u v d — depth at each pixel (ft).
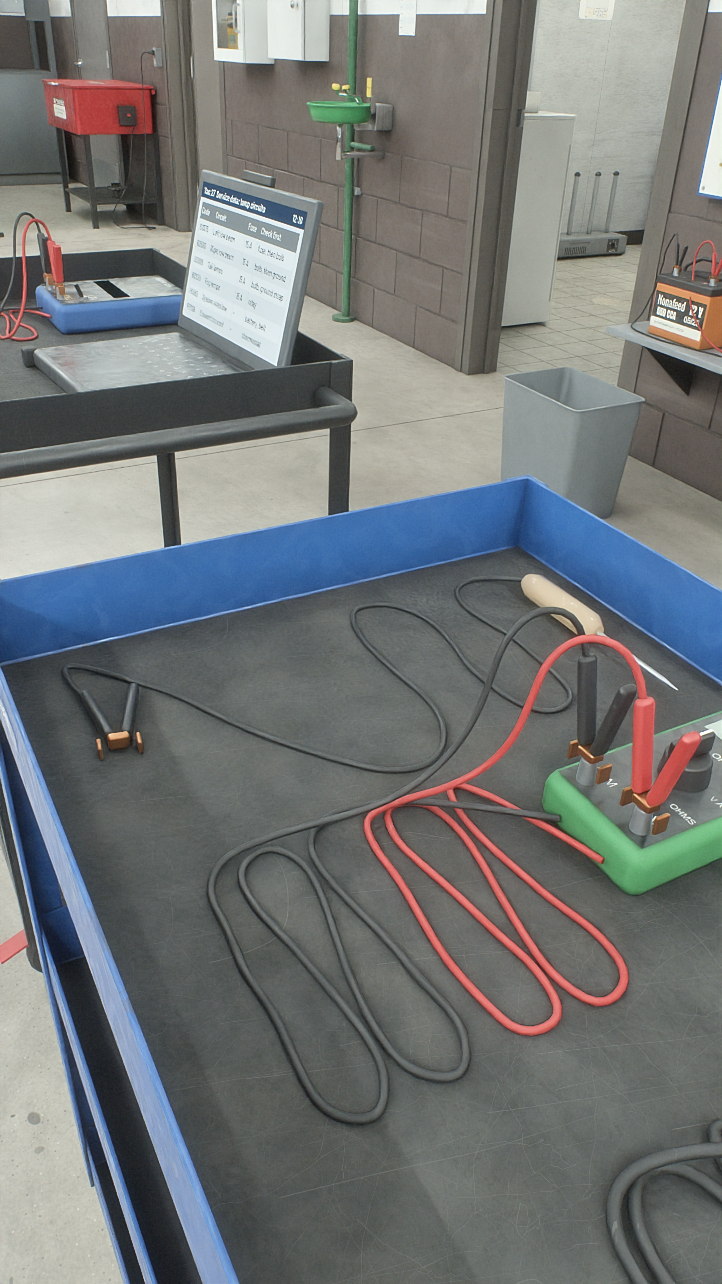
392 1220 1.310
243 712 2.282
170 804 2.003
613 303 17.958
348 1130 1.416
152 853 1.882
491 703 2.341
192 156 22.375
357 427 11.855
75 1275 3.701
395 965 1.670
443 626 2.642
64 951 3.020
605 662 2.511
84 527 9.262
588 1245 1.289
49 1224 3.856
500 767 2.135
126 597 2.504
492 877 1.836
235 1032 1.550
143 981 1.628
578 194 21.976
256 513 9.642
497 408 12.690
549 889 1.831
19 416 3.283
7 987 4.802
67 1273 3.706
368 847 1.912
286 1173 1.360
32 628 2.420
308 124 16.278
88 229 23.078
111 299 4.854
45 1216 3.882
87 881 1.815
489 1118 1.438
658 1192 1.352
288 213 3.761
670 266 10.086
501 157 12.406
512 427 9.723
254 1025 1.562
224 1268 1.043
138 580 2.496
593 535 2.755
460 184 12.937
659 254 10.164
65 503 9.719
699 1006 1.616
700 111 9.337
